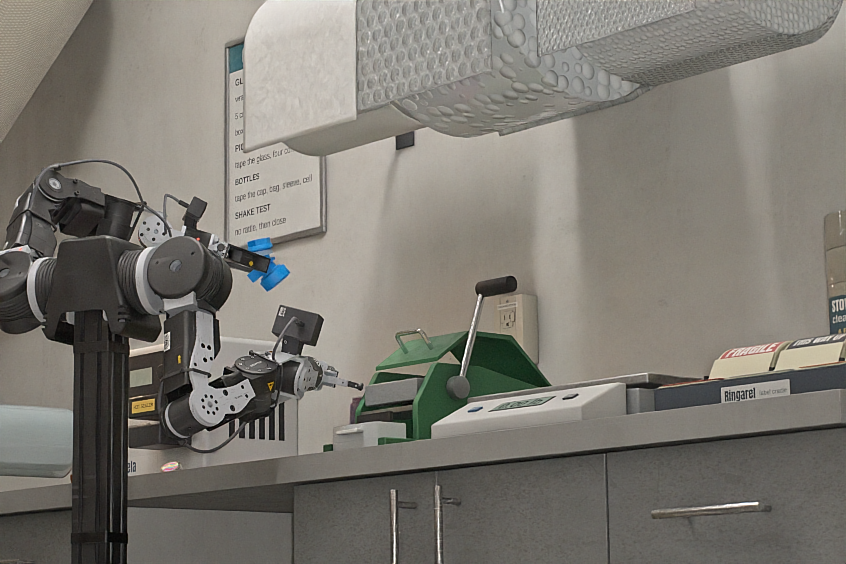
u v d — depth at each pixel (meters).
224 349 3.856
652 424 2.665
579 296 3.639
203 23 4.564
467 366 3.348
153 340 3.330
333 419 4.103
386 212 4.045
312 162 4.223
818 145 3.284
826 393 2.467
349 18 3.511
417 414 3.291
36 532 3.781
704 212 3.445
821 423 2.468
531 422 2.927
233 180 4.417
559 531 2.813
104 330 3.281
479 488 2.936
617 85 3.331
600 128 3.640
